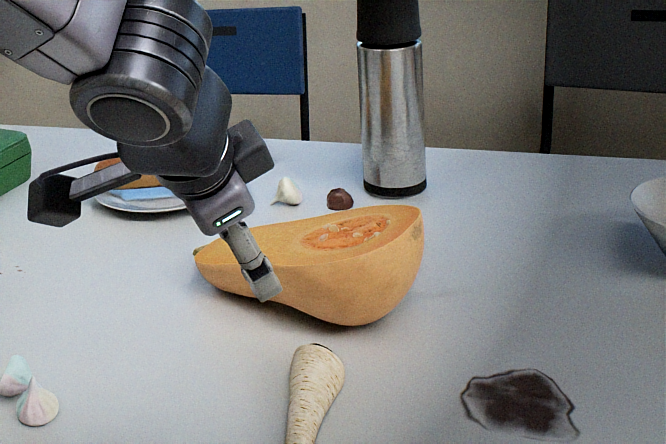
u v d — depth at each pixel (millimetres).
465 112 2151
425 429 704
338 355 813
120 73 385
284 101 2376
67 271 1043
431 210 1066
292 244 876
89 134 1508
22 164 1317
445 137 2194
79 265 1053
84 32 375
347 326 856
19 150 1309
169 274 1002
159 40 395
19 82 2801
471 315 845
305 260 819
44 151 1456
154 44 393
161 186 1189
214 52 1976
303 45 1899
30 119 2825
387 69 1060
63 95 2731
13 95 2829
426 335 824
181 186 465
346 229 858
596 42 1682
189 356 844
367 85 1084
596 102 2002
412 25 1050
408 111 1073
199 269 935
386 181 1104
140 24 398
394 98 1068
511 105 2094
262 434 725
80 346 886
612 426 679
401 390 754
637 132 1980
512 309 846
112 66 388
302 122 1927
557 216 1009
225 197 476
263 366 813
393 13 1041
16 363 810
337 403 749
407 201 1098
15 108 2842
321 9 2248
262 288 543
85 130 1531
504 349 788
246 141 486
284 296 850
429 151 1238
